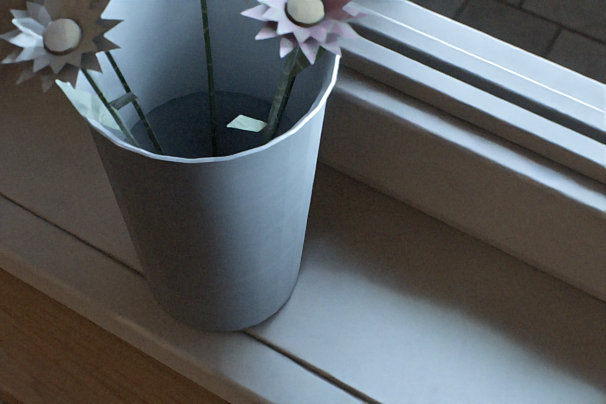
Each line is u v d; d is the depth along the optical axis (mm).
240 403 514
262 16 306
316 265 542
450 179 486
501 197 475
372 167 515
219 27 457
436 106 477
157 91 476
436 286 535
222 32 459
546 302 531
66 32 307
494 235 500
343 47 485
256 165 386
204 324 509
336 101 490
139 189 404
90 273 538
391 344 516
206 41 447
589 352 514
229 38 461
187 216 411
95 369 588
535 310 528
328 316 524
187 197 397
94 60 304
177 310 505
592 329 522
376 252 547
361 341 516
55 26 309
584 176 457
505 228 491
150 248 454
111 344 598
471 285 536
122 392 580
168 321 522
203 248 434
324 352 513
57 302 613
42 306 612
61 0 311
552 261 490
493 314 526
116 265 541
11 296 615
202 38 461
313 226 556
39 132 592
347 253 547
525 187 459
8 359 591
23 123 596
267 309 510
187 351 512
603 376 507
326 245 549
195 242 430
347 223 558
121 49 441
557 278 539
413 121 474
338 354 512
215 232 422
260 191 404
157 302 528
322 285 535
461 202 495
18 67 621
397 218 560
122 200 432
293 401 497
